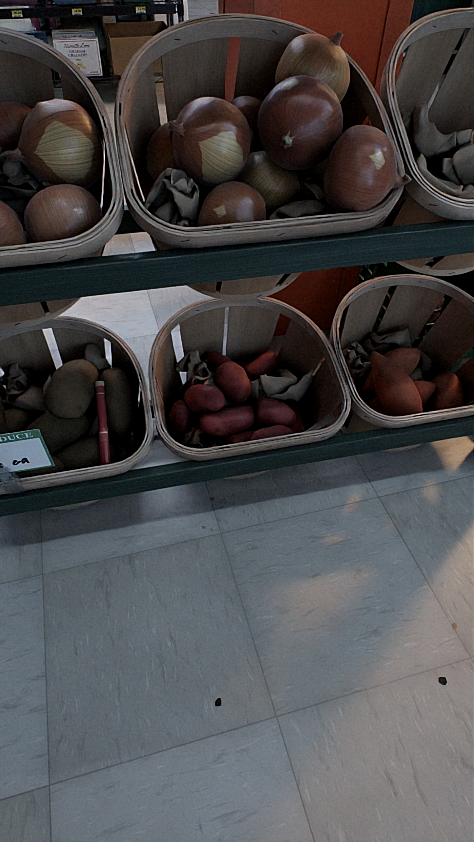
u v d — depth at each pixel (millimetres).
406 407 935
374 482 1034
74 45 2500
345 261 628
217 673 785
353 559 917
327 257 619
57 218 572
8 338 918
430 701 760
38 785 687
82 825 659
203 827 658
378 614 849
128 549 928
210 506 992
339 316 960
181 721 740
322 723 740
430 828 659
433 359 1138
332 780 693
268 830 656
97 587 878
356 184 566
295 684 775
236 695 764
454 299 1028
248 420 914
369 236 612
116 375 886
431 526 965
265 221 577
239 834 653
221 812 669
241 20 652
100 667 790
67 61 606
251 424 924
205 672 786
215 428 897
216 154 598
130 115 646
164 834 653
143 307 1446
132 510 985
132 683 774
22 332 920
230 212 608
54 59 610
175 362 1019
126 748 717
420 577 894
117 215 562
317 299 1308
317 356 968
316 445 864
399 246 630
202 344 1048
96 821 661
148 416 841
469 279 1050
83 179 607
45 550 926
